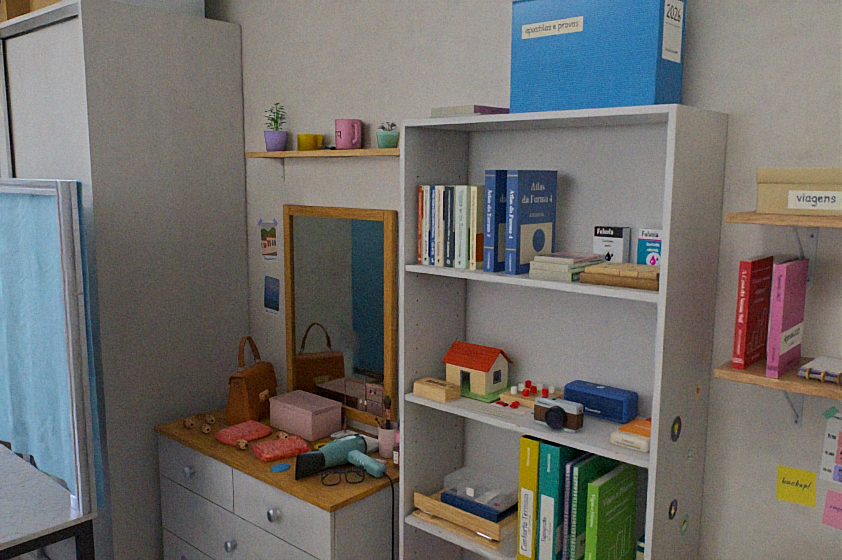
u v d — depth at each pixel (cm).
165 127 245.0
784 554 156.8
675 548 157.2
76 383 190.4
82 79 233.1
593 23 150.7
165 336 253.1
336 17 230.3
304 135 231.9
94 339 247.9
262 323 274.2
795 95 145.8
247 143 268.3
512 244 166.2
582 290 151.4
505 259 167.9
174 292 253.9
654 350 169.3
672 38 146.8
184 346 259.0
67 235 184.8
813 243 146.3
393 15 214.3
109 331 237.8
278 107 254.2
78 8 221.6
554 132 180.6
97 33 225.0
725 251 158.2
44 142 257.7
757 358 145.6
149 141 241.3
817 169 128.3
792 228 135.0
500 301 197.2
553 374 188.4
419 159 184.2
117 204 235.4
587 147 175.1
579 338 182.2
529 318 191.5
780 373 135.3
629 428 156.4
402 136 179.6
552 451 160.6
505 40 189.6
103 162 230.6
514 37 163.7
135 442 248.7
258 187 266.8
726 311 159.4
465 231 175.8
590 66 152.2
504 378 192.2
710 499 166.4
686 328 148.8
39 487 212.8
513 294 194.1
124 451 246.0
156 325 250.1
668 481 150.1
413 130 181.4
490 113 172.8
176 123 247.9
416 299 188.9
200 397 266.2
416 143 182.7
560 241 182.8
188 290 257.9
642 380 172.1
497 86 192.8
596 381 180.3
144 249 243.9
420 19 207.7
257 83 260.6
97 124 227.9
